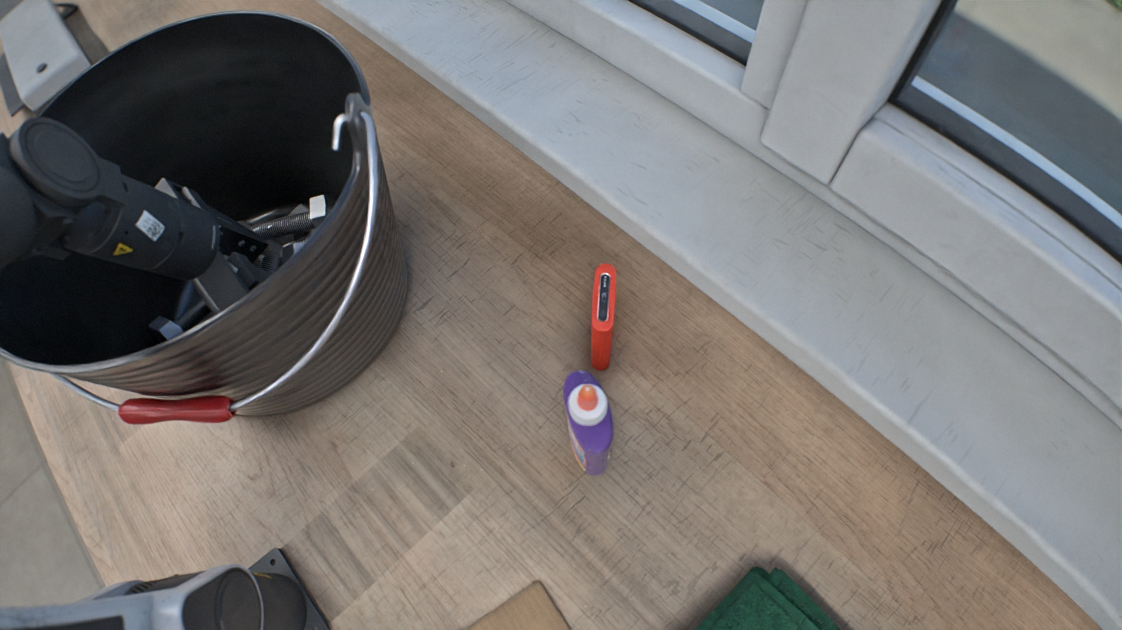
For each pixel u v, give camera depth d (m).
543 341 0.541
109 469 0.511
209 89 0.491
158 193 0.359
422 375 0.534
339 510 0.485
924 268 0.400
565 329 0.545
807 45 0.325
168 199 0.365
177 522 0.486
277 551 0.467
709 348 0.528
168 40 0.446
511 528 0.471
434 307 0.564
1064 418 0.351
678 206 0.442
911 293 0.398
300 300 0.361
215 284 0.399
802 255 0.417
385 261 0.459
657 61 0.464
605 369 0.525
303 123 0.525
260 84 0.493
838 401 0.499
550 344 0.540
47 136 0.278
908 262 0.409
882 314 0.393
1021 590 0.419
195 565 0.469
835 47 0.312
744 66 0.435
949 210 0.327
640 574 0.449
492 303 0.562
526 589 0.446
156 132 0.497
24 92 0.674
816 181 0.425
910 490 0.462
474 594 0.450
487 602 0.447
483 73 0.518
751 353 0.524
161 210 0.354
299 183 0.597
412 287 0.576
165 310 0.556
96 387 0.549
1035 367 0.368
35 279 0.411
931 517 0.451
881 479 0.468
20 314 0.377
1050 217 0.305
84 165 0.297
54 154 0.278
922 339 0.383
